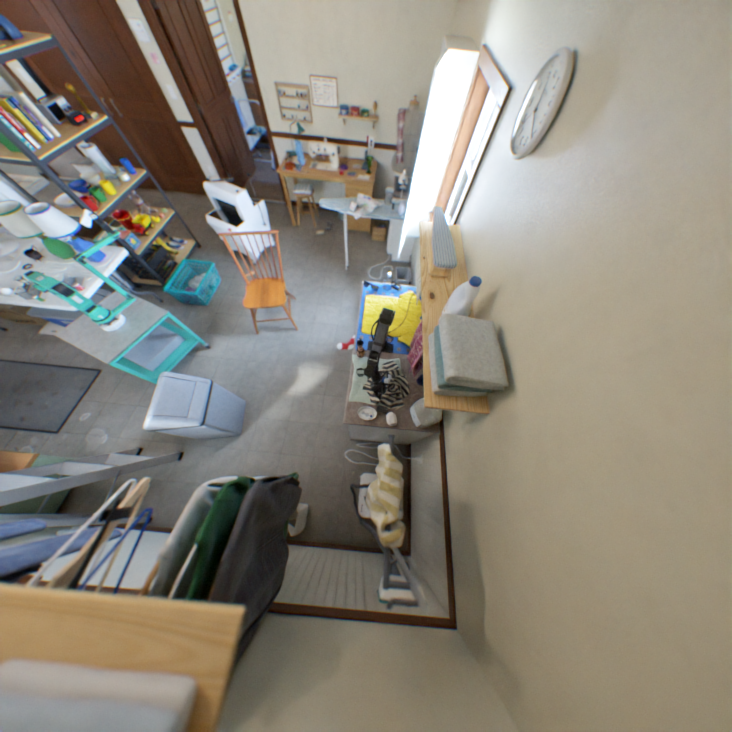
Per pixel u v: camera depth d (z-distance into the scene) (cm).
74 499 183.7
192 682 33.0
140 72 264.2
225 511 67.0
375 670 72.1
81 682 31.7
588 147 56.6
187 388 156.6
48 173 171.7
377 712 59.8
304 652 76.3
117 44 247.4
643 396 40.3
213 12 324.8
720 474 30.9
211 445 207.6
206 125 334.8
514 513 68.8
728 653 28.8
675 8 41.6
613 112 51.1
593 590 45.0
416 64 241.1
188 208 365.9
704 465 32.4
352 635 86.1
